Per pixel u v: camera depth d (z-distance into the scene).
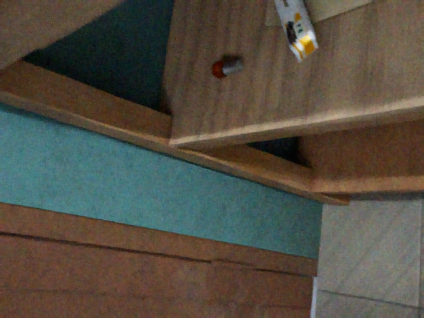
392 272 0.886
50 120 0.639
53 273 0.630
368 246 0.932
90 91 0.608
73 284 0.647
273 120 0.542
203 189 0.809
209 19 0.681
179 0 0.754
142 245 0.721
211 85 0.643
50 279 0.627
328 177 0.879
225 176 0.845
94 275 0.668
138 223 0.719
